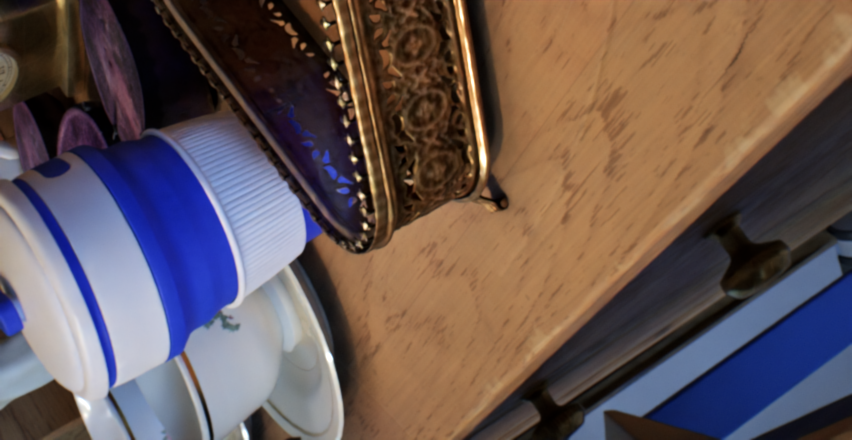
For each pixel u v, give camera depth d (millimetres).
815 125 496
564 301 433
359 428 628
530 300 451
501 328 476
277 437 737
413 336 540
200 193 494
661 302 812
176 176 495
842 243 1511
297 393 649
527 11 390
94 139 715
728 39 325
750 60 321
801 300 1471
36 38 735
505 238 450
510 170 431
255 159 509
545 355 480
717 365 889
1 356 956
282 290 623
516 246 446
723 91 333
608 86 371
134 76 590
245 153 509
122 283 468
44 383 970
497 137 430
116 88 622
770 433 396
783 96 317
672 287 761
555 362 712
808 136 514
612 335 800
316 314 584
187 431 632
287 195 511
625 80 364
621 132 374
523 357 470
